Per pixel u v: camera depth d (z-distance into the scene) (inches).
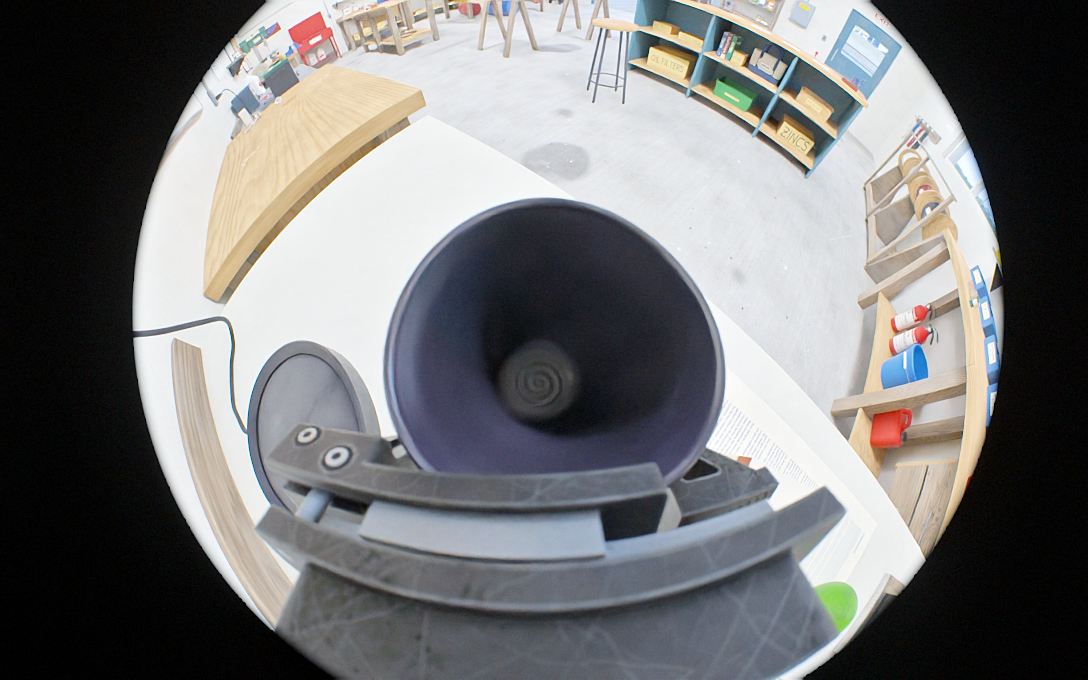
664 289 3.18
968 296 13.48
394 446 2.69
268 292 8.57
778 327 46.43
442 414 2.88
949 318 24.53
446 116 66.51
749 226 55.07
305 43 82.55
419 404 2.36
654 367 3.78
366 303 8.62
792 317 47.37
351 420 6.61
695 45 61.04
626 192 55.94
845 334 46.59
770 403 7.90
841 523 5.87
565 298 4.81
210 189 12.86
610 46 94.96
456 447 2.64
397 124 17.67
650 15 61.71
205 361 6.87
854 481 6.54
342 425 6.52
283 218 16.43
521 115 66.07
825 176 69.21
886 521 5.36
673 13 62.50
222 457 5.23
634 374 4.29
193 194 9.38
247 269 13.09
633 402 4.04
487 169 11.00
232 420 6.22
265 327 7.98
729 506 2.15
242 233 10.85
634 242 3.05
